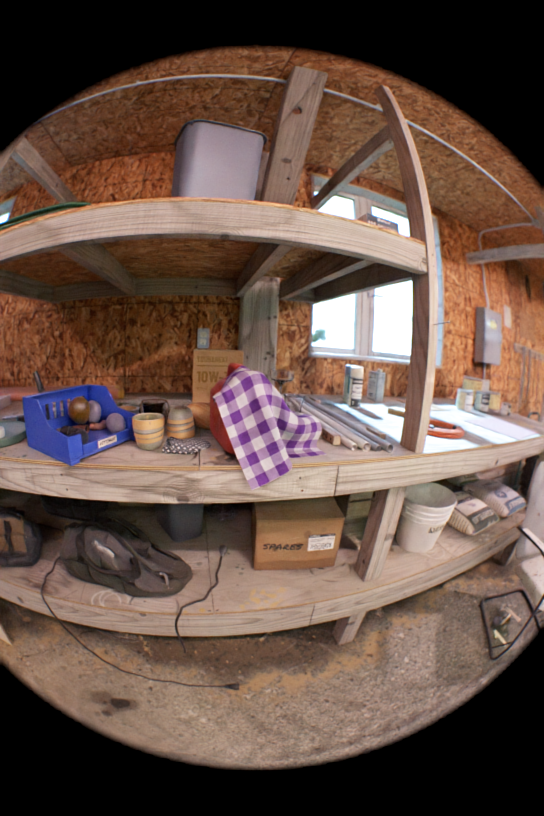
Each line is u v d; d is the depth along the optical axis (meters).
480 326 1.928
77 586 0.810
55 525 1.140
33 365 1.481
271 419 0.728
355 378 1.437
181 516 1.163
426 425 0.808
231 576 1.017
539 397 2.405
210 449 0.814
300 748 0.443
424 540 1.076
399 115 0.568
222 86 0.710
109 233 0.560
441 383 2.011
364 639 1.074
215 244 0.931
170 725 0.544
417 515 1.072
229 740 0.503
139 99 0.701
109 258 0.927
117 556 0.833
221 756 0.387
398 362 1.889
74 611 0.744
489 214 1.413
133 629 0.796
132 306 1.542
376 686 0.755
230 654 1.020
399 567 1.029
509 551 1.322
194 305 1.607
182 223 0.589
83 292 1.376
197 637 1.106
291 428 0.780
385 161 1.289
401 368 1.916
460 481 1.668
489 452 0.899
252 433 0.738
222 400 0.723
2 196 1.083
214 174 0.689
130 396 1.510
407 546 1.128
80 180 1.262
